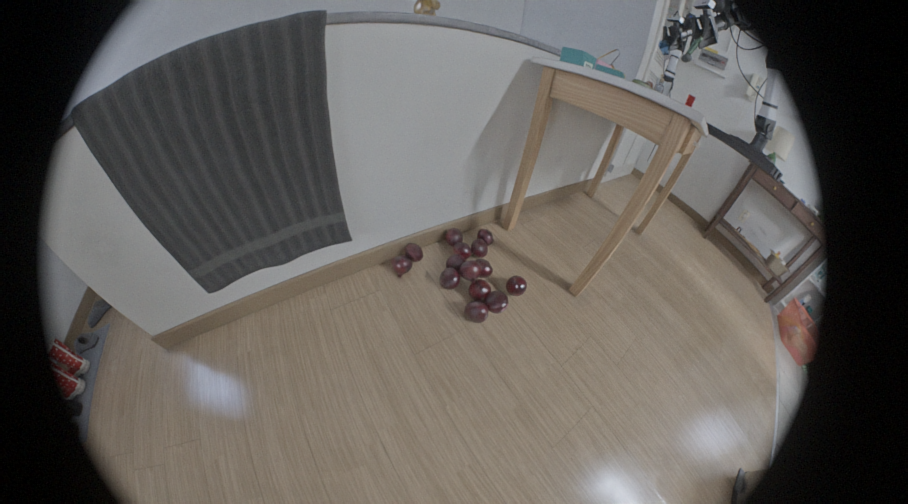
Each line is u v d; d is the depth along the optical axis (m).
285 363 0.598
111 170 0.197
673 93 1.157
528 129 0.811
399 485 0.410
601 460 0.417
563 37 1.128
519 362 0.644
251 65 0.283
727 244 1.142
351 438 0.481
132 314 0.392
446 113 0.612
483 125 0.703
